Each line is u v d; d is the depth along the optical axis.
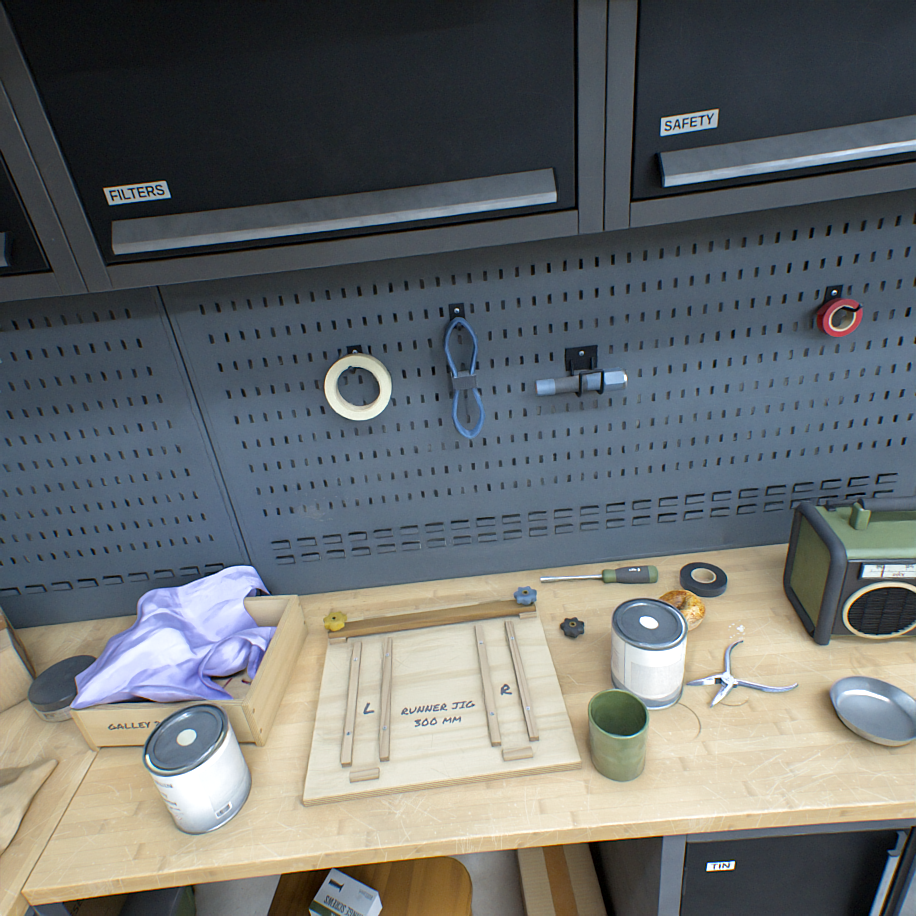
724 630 1.078
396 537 1.228
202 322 1.014
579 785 0.858
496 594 1.225
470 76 0.700
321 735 0.957
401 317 1.019
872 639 1.029
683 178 0.730
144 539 1.211
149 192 0.745
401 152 0.733
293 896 1.245
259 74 0.693
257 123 0.715
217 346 1.033
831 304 1.002
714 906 0.929
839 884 0.907
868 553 0.940
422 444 1.132
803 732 0.894
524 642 1.079
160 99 0.702
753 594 1.148
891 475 1.289
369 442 1.126
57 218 0.756
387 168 0.740
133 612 1.295
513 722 0.937
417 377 1.070
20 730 1.065
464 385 1.016
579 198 0.762
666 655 0.898
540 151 0.737
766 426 1.137
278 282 0.987
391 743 0.929
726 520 1.233
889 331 1.059
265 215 0.745
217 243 0.775
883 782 0.822
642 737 0.820
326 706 1.005
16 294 0.796
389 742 0.926
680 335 1.050
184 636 1.082
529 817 0.827
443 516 1.208
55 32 0.673
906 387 1.109
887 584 0.949
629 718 0.888
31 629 1.301
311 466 1.146
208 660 1.038
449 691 1.003
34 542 1.205
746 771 0.852
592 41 0.688
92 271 0.785
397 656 1.084
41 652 1.233
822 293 1.024
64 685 1.075
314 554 1.339
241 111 0.709
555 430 1.215
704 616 1.085
